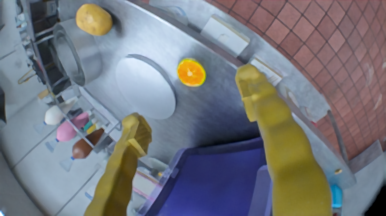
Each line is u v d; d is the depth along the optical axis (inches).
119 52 13.52
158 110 14.42
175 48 10.23
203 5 30.97
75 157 16.11
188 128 14.42
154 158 25.46
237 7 35.04
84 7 9.69
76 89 28.67
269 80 29.59
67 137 17.53
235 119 10.84
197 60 9.01
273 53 28.24
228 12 37.14
